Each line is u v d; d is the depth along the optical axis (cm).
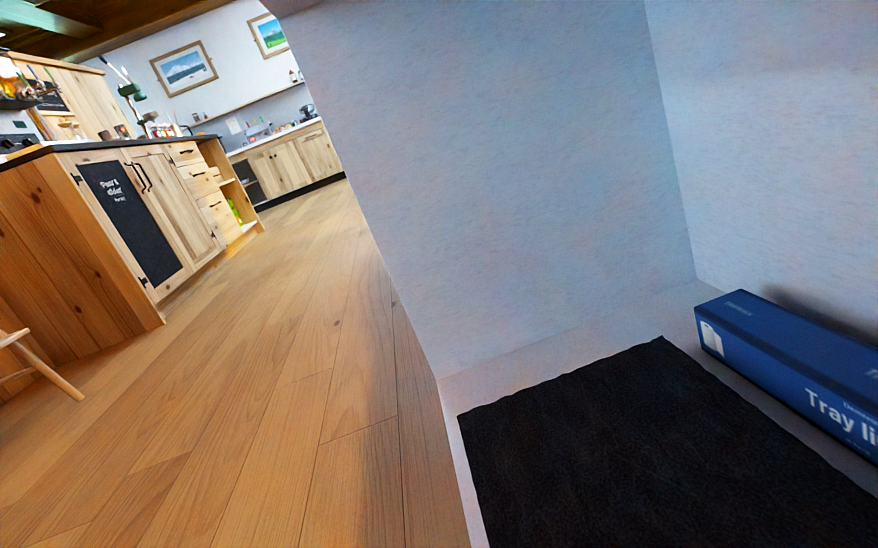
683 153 58.2
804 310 48.5
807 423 40.0
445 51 53.9
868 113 34.5
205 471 89.9
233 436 98.3
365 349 113.5
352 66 53.4
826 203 40.9
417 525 59.9
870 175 36.2
